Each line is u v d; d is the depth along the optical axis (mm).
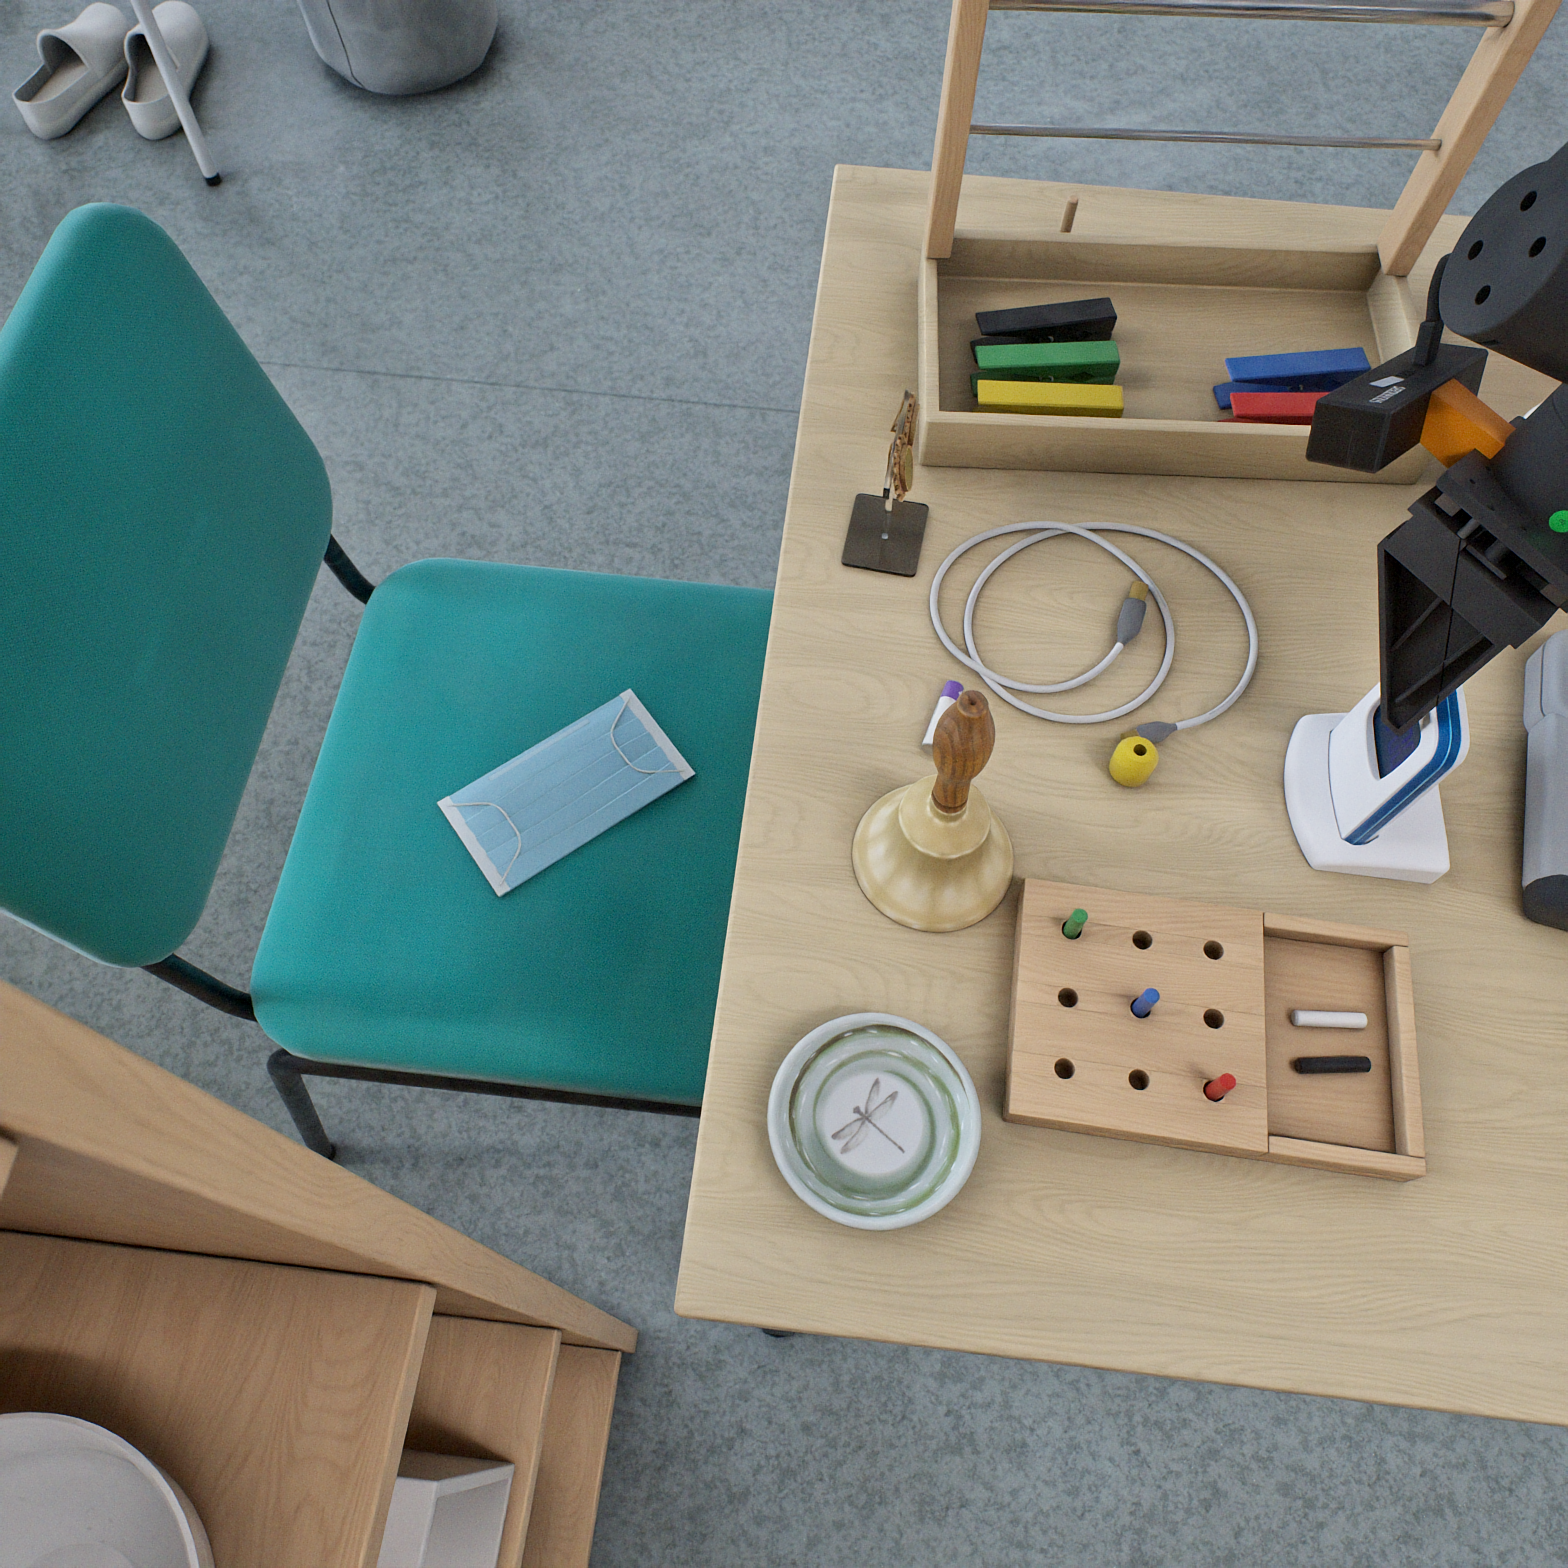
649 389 1763
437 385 1763
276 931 931
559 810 962
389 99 2034
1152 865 646
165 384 773
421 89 2031
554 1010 901
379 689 1020
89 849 726
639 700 1010
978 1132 562
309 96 2036
